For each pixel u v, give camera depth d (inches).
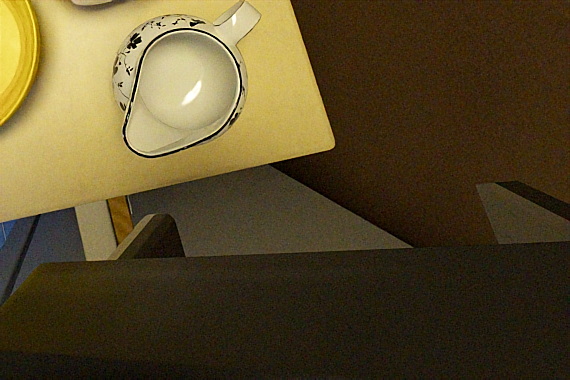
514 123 15.51
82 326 2.08
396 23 20.20
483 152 17.12
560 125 13.94
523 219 2.97
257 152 11.23
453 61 17.50
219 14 11.79
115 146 11.57
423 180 20.95
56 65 12.01
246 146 11.27
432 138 19.69
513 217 3.12
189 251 25.40
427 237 21.67
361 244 21.79
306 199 28.73
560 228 2.57
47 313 2.28
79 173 11.56
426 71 19.07
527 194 3.16
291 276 2.01
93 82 11.85
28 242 33.90
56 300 2.39
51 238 32.68
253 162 11.23
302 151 11.15
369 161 25.10
